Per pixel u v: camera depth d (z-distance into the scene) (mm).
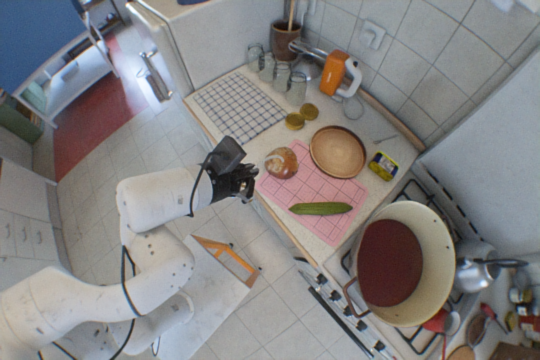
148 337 312
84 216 1459
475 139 382
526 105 219
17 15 714
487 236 452
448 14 287
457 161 466
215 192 308
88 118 1939
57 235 1315
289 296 1234
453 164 484
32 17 855
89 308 143
